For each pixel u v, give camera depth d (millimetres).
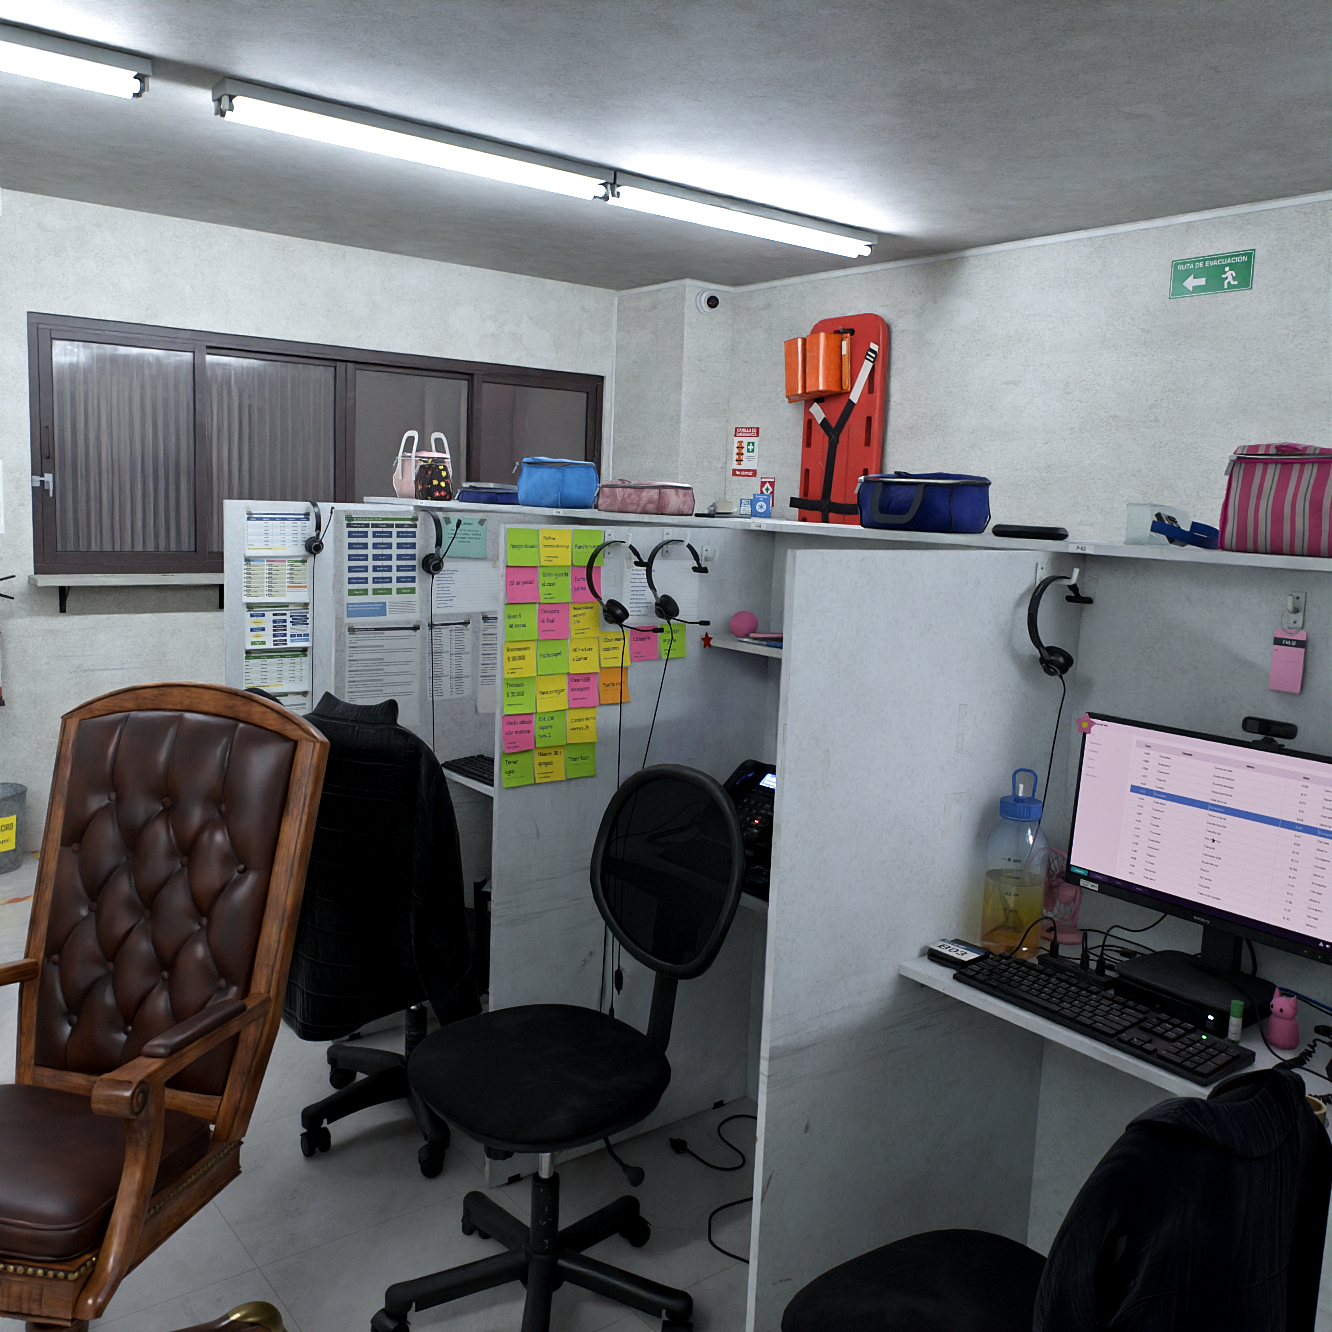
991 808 2174
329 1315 2225
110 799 2050
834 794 1914
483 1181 2673
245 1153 2745
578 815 2655
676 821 2335
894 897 2038
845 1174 2052
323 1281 2318
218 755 2009
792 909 1888
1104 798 2048
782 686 1831
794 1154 1965
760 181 3946
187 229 4907
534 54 2874
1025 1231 2424
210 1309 2228
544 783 2589
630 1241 2449
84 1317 1493
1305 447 1883
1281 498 1903
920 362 5062
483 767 3291
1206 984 1898
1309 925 1785
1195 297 4122
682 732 2808
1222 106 3041
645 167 3834
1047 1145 2384
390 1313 2141
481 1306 2266
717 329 5910
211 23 2761
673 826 2340
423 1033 2902
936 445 5018
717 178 3931
